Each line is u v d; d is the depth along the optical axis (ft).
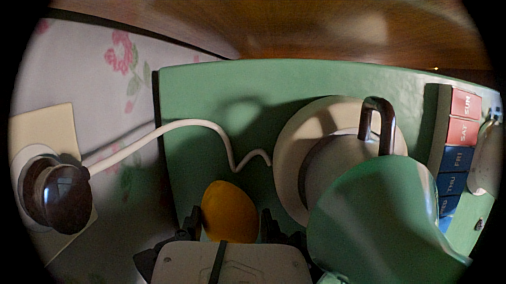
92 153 0.485
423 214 0.250
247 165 0.780
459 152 0.581
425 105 0.650
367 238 0.269
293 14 0.578
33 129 0.228
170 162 0.810
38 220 0.193
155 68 0.815
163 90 0.740
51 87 0.323
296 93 0.699
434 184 0.310
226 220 0.621
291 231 0.836
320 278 0.442
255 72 0.695
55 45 0.308
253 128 0.743
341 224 0.312
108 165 0.377
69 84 0.382
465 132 0.558
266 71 0.691
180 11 0.494
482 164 0.590
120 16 0.425
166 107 0.755
